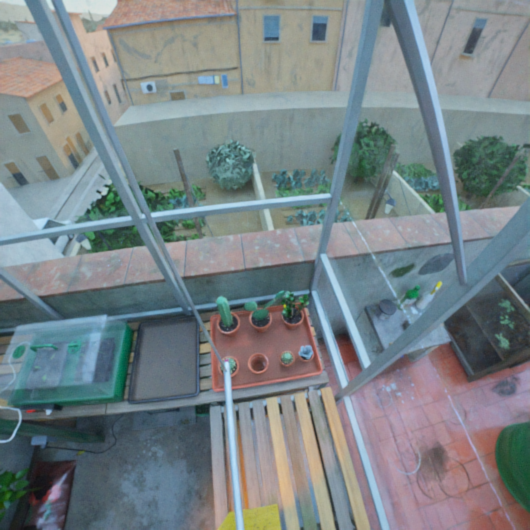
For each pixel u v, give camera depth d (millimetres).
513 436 1339
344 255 1176
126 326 1117
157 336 1176
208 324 1221
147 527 1209
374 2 442
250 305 1019
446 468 1372
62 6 63
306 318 1208
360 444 876
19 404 867
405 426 1556
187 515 1259
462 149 11681
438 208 12510
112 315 1265
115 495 1303
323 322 1196
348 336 2005
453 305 383
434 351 1895
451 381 1733
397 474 1376
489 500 1237
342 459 846
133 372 1030
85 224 776
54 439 1112
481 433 1484
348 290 1463
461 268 307
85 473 1368
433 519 1206
